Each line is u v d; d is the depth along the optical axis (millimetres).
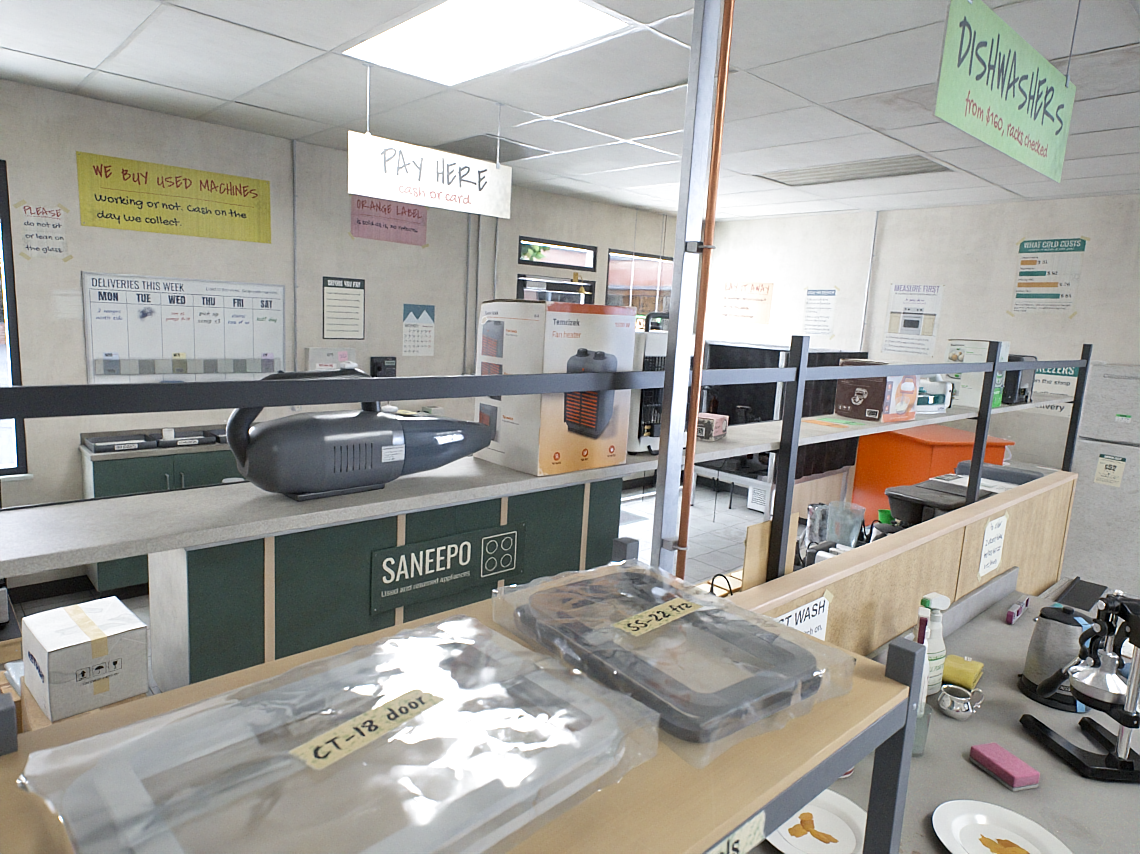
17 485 4084
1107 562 4669
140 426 4446
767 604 1491
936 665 1856
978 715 1787
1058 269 5427
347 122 4224
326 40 2897
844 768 704
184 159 4387
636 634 779
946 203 5811
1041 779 1549
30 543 745
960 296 5930
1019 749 1654
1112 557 4649
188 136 4383
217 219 4553
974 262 5838
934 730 1708
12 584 4141
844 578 1731
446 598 3576
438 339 5777
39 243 3983
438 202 3485
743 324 7463
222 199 4555
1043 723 1770
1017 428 5690
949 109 1523
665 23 2529
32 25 2961
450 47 2911
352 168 3174
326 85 3520
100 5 2696
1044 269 5491
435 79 3338
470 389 1002
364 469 981
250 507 907
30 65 3516
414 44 2902
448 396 979
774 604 1511
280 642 3026
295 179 4813
